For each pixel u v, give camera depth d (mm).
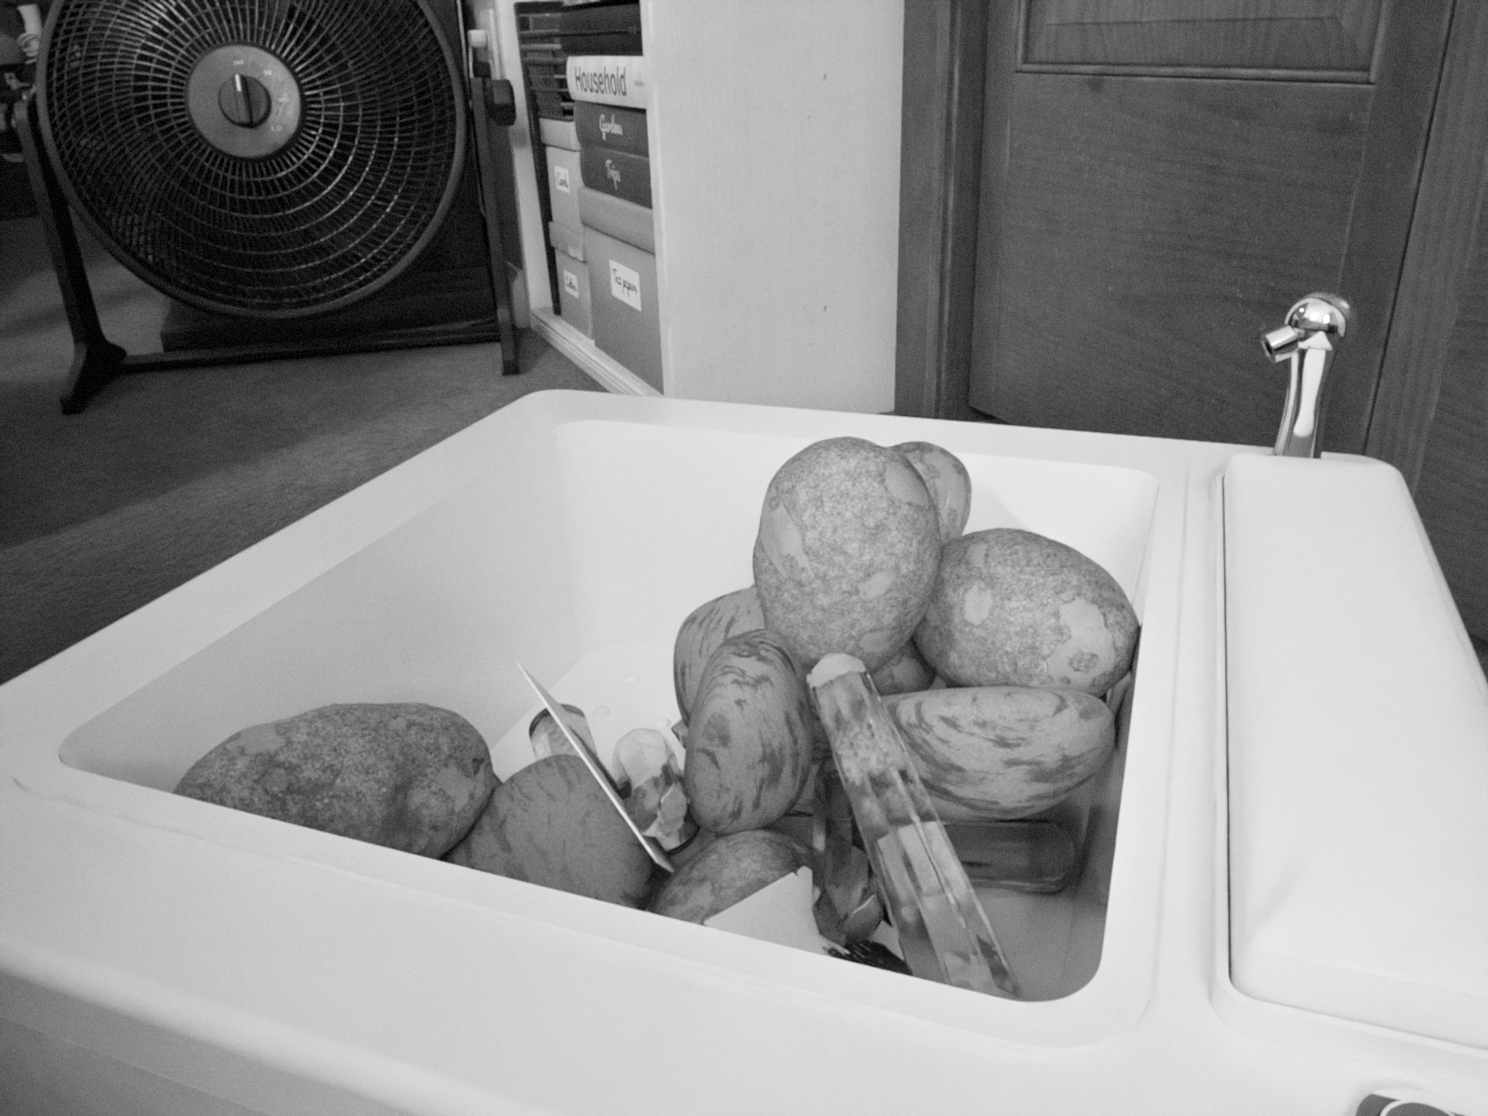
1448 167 659
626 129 1146
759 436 565
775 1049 226
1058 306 1008
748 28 1011
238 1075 239
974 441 553
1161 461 520
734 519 585
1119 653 380
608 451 598
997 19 1003
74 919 265
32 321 1801
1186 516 462
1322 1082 214
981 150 1069
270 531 978
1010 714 357
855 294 1156
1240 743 288
